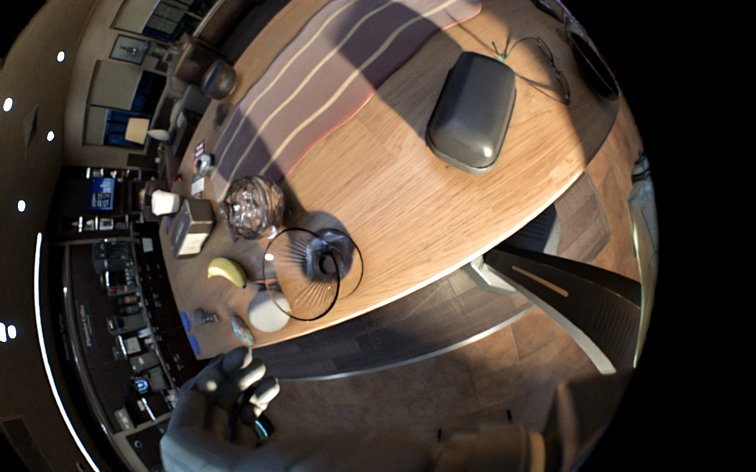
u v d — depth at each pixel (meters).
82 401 1.062
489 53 0.101
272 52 0.333
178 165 1.921
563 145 0.073
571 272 0.115
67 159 1.981
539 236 0.417
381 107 0.219
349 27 0.213
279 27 0.313
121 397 1.616
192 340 0.720
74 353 1.381
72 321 1.598
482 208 0.162
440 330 0.901
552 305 0.149
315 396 1.512
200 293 0.612
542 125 0.089
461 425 0.726
